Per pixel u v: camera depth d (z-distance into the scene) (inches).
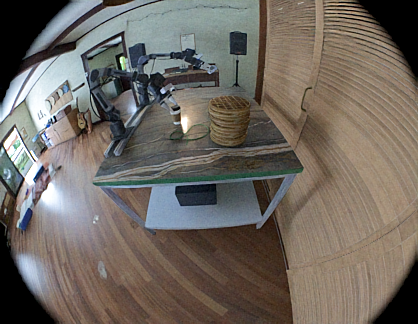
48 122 84.00
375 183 10.09
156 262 37.12
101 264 32.62
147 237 43.15
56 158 82.25
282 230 41.57
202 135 27.44
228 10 56.35
